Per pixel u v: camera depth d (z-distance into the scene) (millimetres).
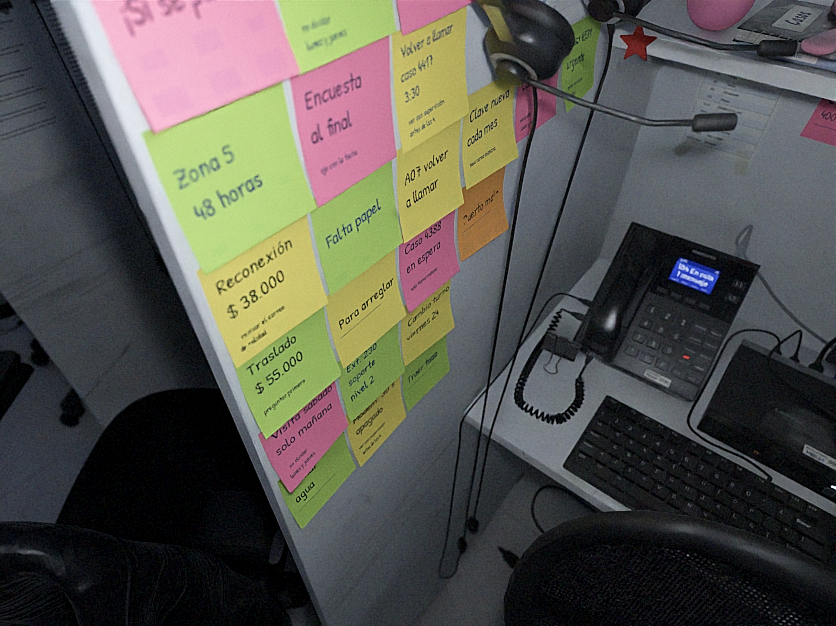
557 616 563
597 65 578
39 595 410
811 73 487
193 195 253
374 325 439
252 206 281
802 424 713
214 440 1040
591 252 947
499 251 598
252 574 847
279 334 345
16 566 372
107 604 403
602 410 744
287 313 344
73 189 1015
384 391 523
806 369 779
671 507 651
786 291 831
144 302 1255
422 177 403
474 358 699
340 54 278
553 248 755
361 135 326
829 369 827
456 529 1116
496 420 757
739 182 785
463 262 535
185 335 1400
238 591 600
